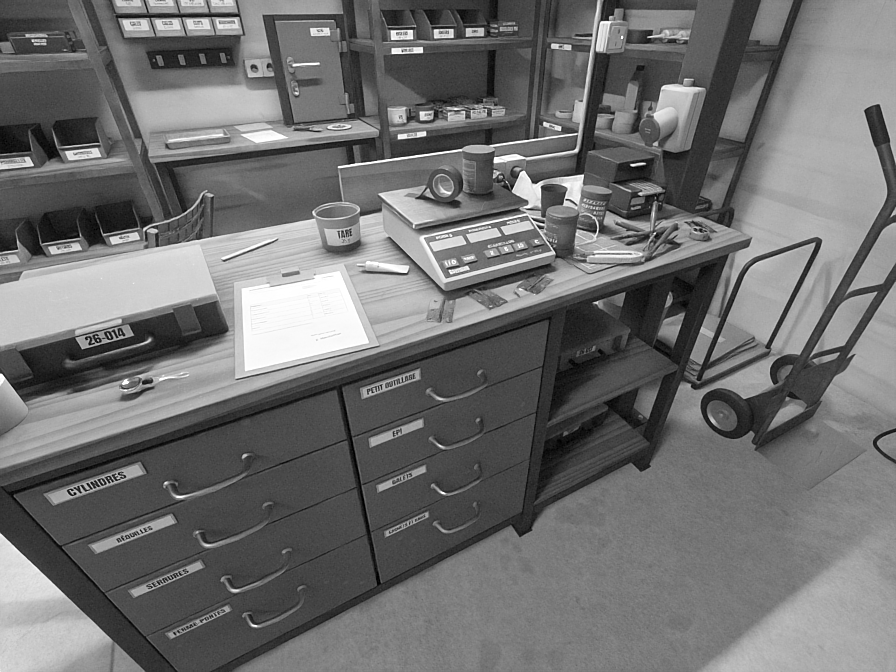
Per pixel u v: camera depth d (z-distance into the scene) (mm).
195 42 2135
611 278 969
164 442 705
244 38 2212
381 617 1274
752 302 2275
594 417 1609
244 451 776
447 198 1022
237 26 2045
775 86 1929
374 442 914
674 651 1204
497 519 1340
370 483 979
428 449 1013
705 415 1828
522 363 1013
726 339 2197
